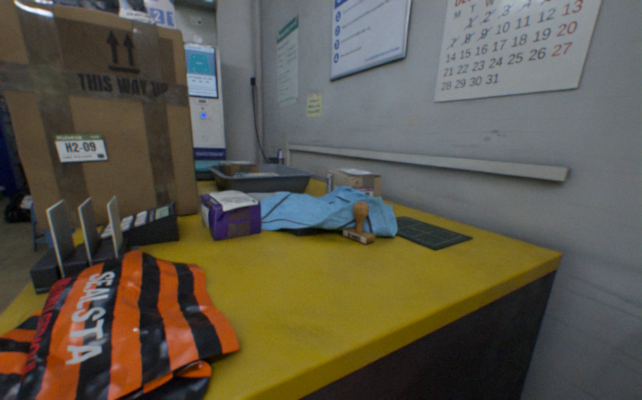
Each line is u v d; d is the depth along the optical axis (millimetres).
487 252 487
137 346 225
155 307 281
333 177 821
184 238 506
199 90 1426
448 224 648
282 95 1596
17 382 196
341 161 1131
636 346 442
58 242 325
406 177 832
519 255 479
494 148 602
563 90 490
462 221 686
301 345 254
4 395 191
